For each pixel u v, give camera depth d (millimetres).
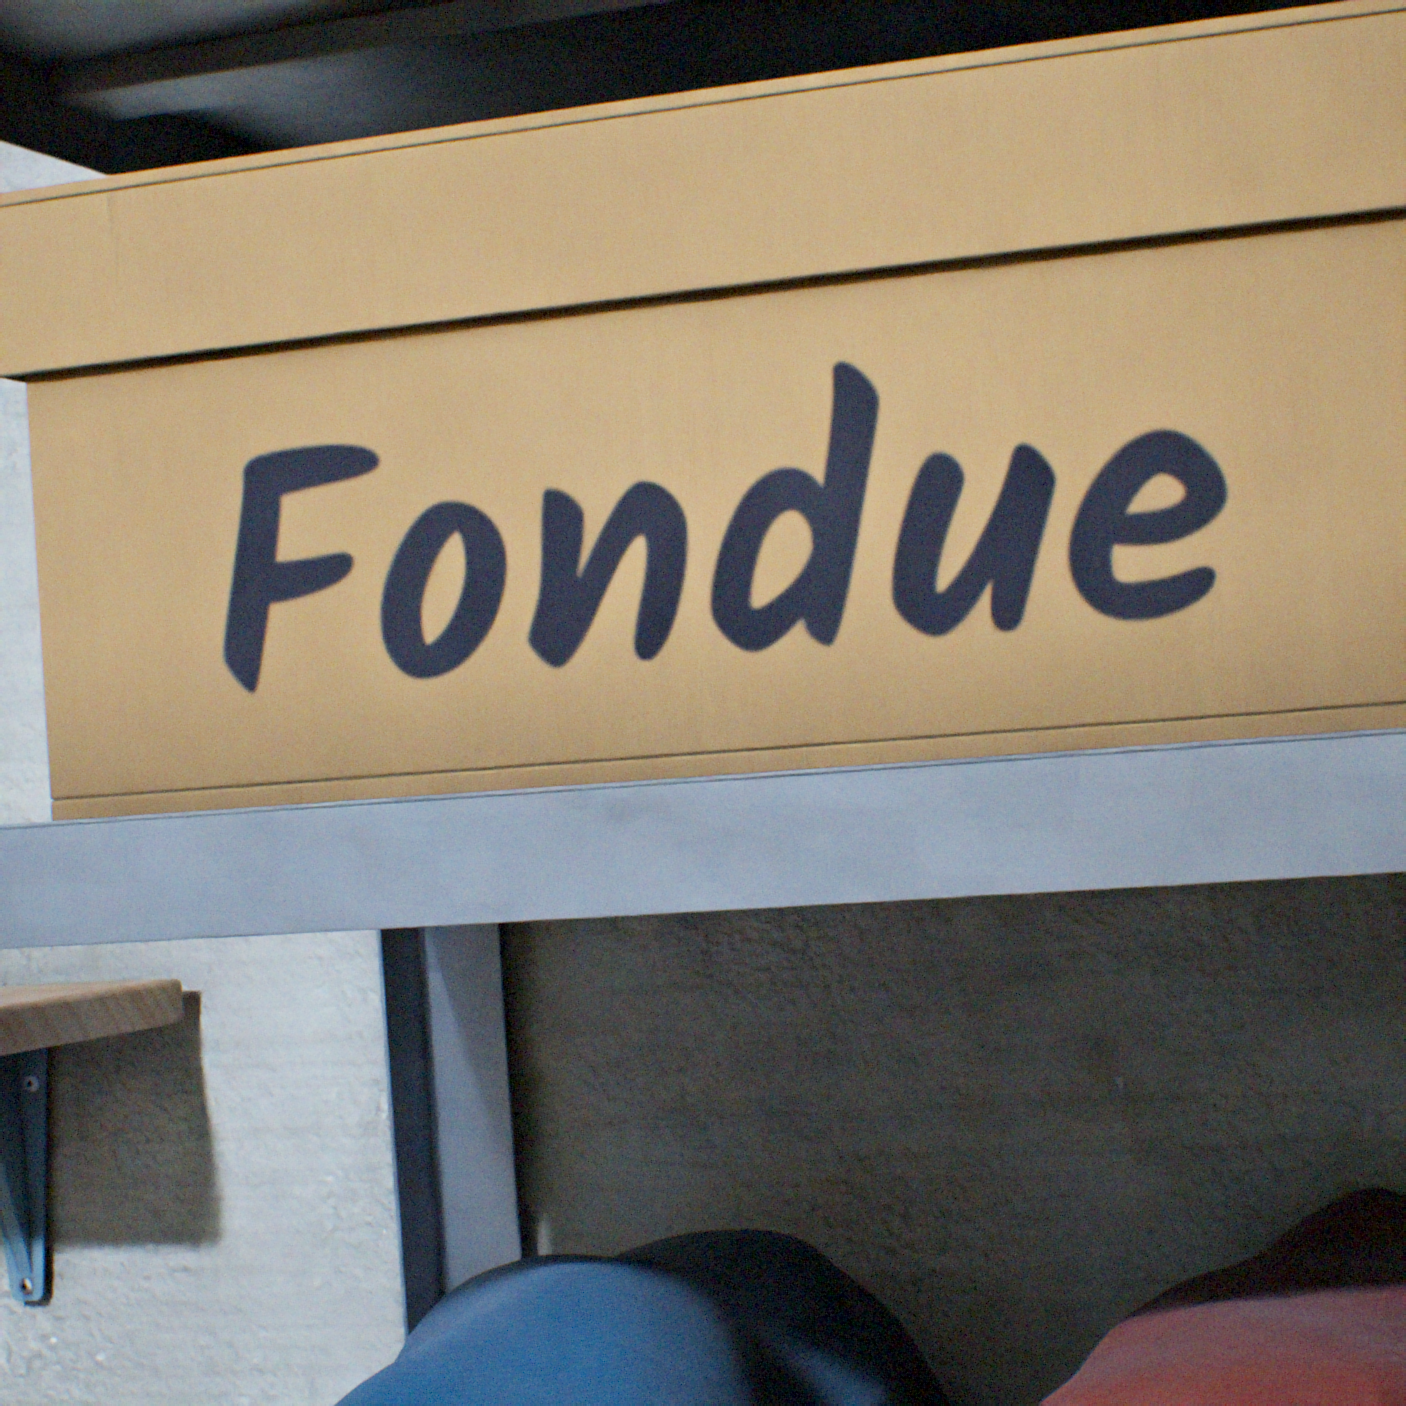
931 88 751
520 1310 872
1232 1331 826
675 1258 976
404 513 801
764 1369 914
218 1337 1247
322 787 807
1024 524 749
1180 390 738
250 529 814
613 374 783
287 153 805
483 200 788
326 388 808
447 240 791
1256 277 732
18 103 965
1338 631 726
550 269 782
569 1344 855
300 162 805
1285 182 724
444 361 797
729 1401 872
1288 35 724
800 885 689
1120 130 737
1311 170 722
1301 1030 1108
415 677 799
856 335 763
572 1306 873
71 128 995
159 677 823
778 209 763
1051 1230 1136
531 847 709
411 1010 1193
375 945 1225
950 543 755
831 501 764
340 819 724
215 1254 1242
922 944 1150
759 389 771
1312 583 728
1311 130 722
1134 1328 882
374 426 803
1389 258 722
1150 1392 795
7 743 1273
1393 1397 759
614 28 942
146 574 824
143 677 824
